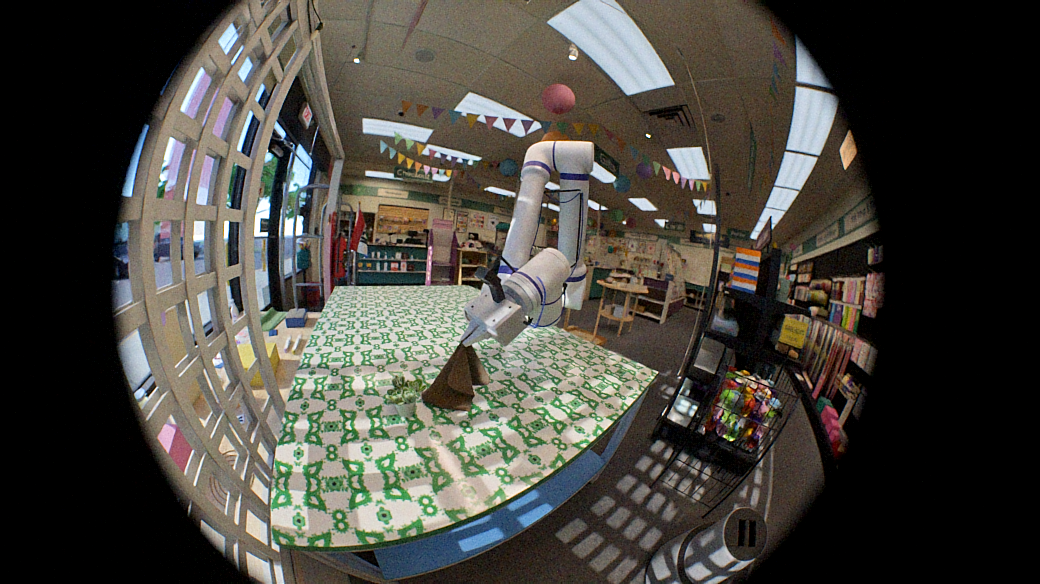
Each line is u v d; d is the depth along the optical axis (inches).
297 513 3.66
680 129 62.06
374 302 43.77
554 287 20.38
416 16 21.12
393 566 7.87
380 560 8.08
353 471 8.67
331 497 6.06
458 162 172.18
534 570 12.42
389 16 25.82
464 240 297.23
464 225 292.13
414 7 24.59
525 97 75.40
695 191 119.14
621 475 30.53
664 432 38.59
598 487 28.59
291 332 39.98
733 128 39.76
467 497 9.11
